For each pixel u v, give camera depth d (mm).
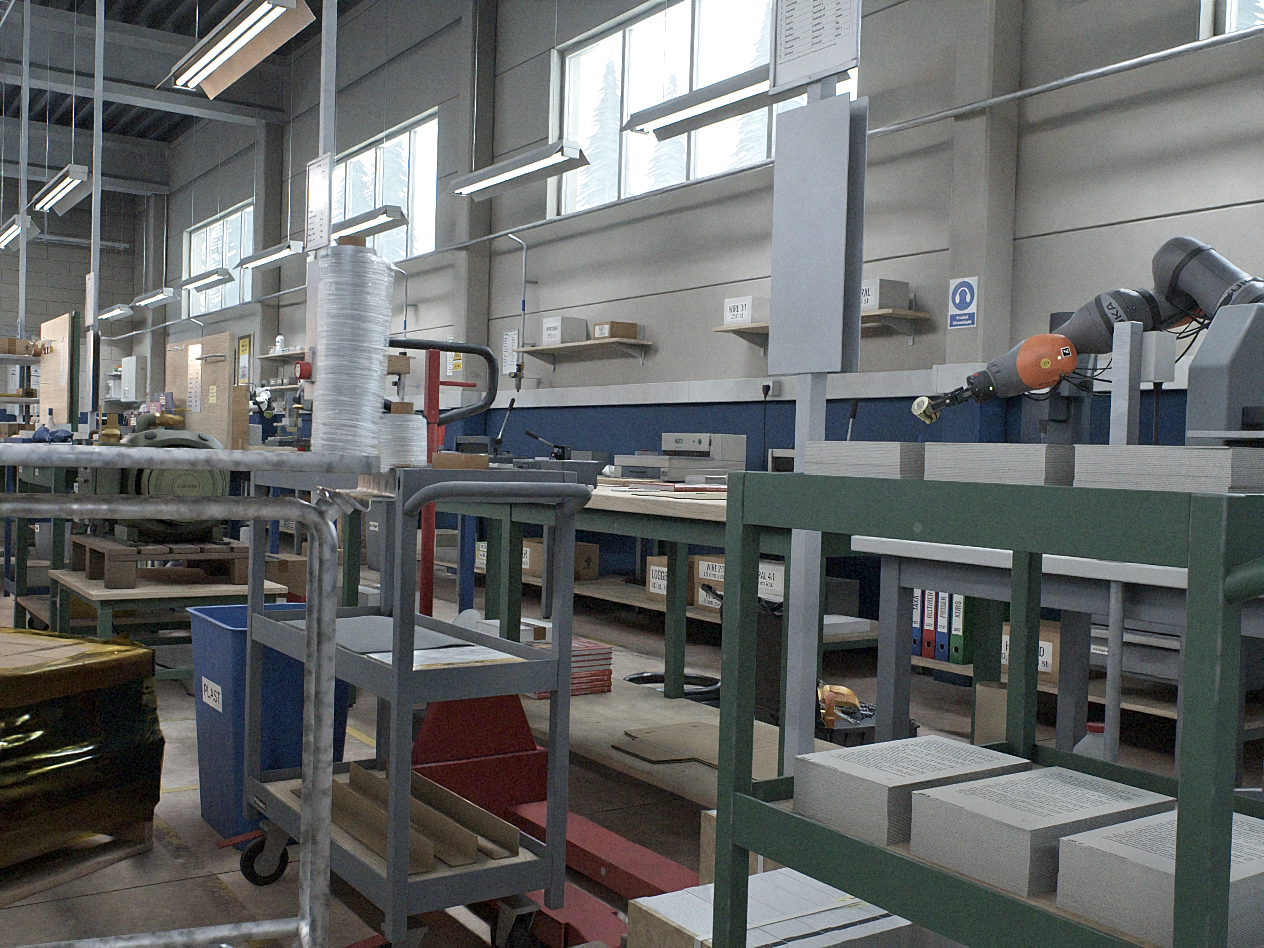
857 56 2204
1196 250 2908
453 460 2340
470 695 2091
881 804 1234
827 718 3660
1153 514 918
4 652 2740
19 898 2508
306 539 11984
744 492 1310
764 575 5578
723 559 5824
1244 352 1874
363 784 2648
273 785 2685
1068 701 2595
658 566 6240
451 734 2905
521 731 3010
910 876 1111
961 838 1157
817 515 1217
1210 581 878
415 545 2022
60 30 11951
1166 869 999
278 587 4472
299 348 11974
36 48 11856
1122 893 1023
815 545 2326
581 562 7178
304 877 1735
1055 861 1116
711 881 2080
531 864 2170
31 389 9091
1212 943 881
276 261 12079
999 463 1125
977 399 3055
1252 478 969
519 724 3006
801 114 2328
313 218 4488
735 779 1319
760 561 5737
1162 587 1842
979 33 5210
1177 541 902
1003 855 1117
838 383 6078
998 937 1030
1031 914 1003
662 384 7301
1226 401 1854
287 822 2452
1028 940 1005
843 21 2236
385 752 2837
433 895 2066
